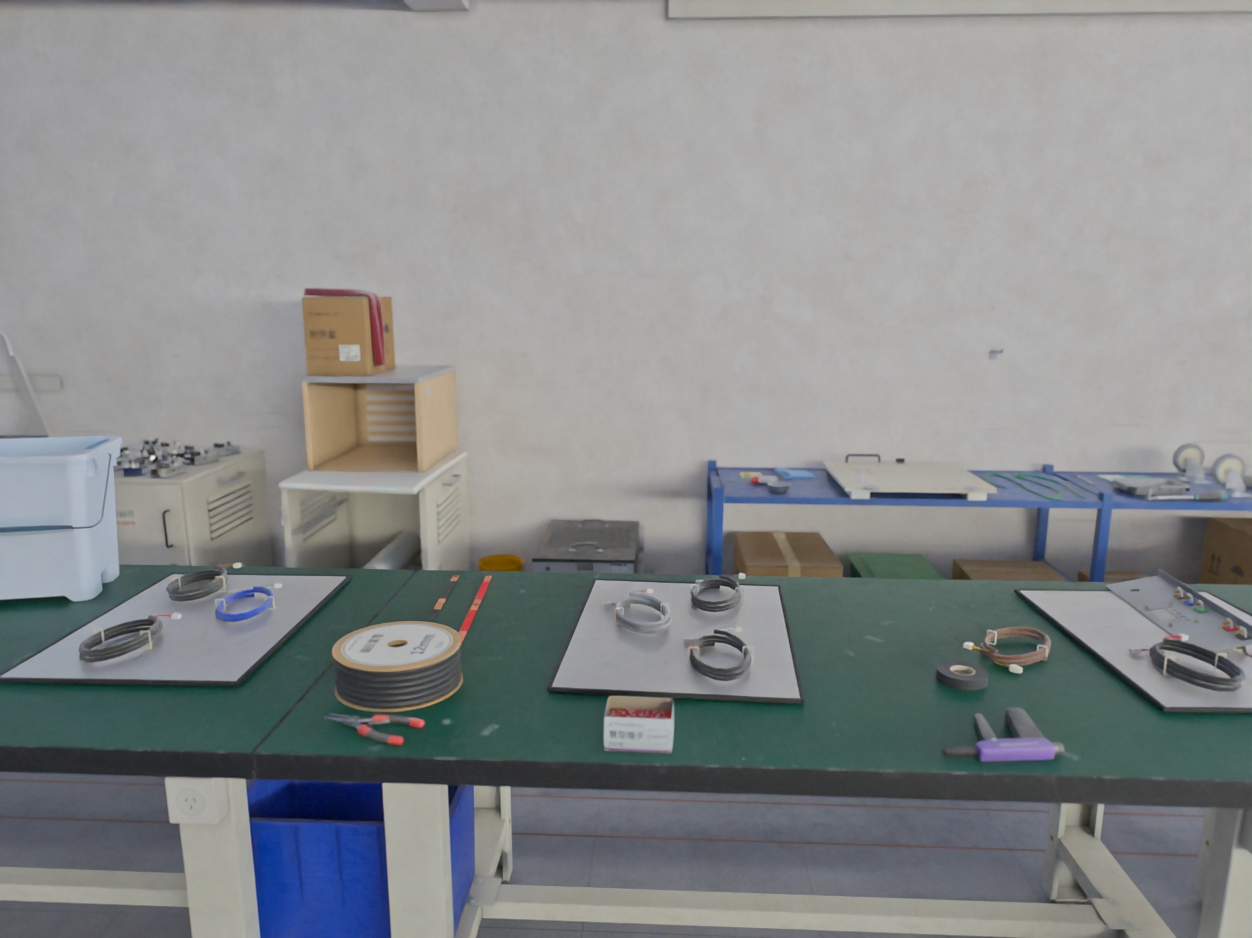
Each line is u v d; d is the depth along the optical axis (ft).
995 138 12.244
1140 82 12.009
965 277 12.644
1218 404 12.838
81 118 12.786
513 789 8.881
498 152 12.602
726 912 6.204
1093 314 12.664
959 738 4.570
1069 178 12.304
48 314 13.405
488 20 12.248
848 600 6.597
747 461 13.348
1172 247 12.425
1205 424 12.906
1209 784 4.195
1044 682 5.226
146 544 11.400
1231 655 5.540
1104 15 11.861
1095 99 12.080
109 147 12.851
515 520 13.717
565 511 13.648
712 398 13.178
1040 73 12.046
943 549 13.481
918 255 12.614
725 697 4.949
